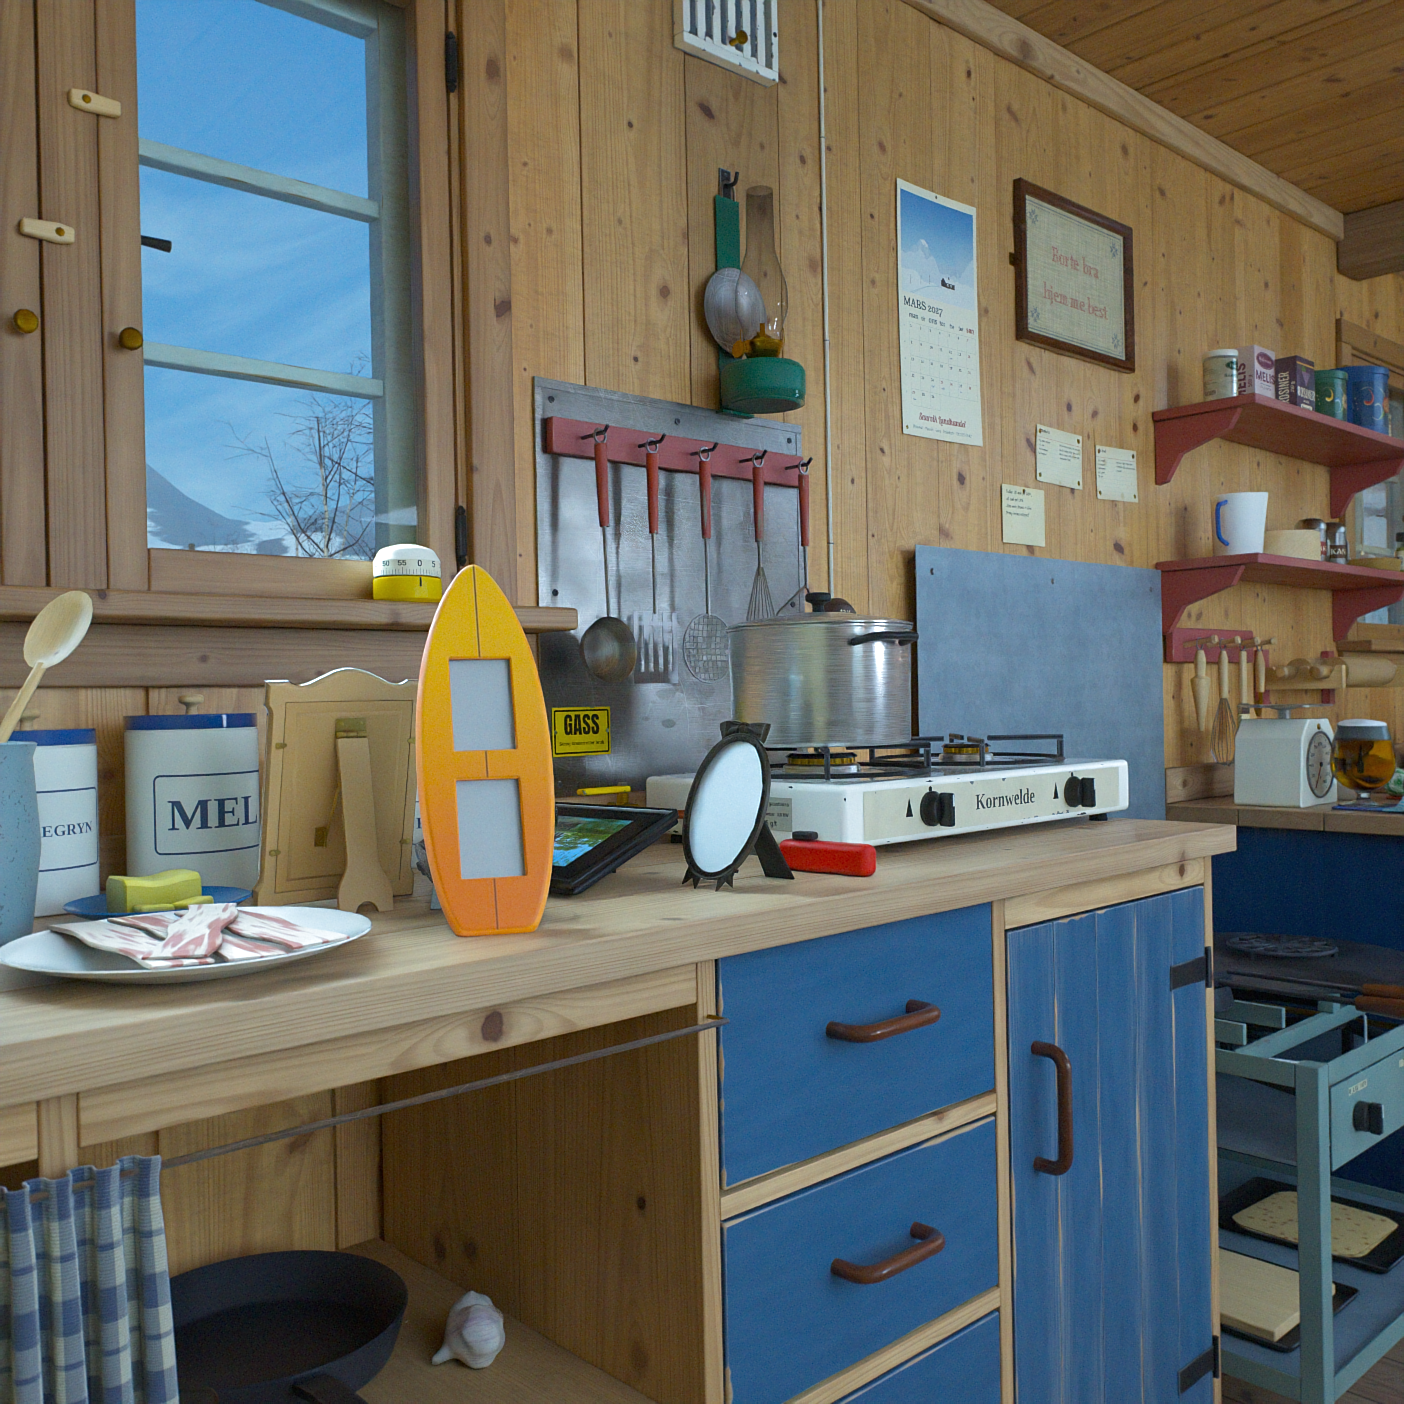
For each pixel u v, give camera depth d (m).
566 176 1.605
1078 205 2.372
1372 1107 1.659
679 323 1.730
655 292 1.702
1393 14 2.255
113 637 1.220
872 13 2.011
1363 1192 2.252
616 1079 1.101
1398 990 1.642
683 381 1.734
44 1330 0.683
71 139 1.213
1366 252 3.168
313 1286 1.257
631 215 1.675
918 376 2.075
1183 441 2.546
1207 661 2.694
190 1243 1.278
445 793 0.966
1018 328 2.260
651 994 0.991
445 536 1.484
